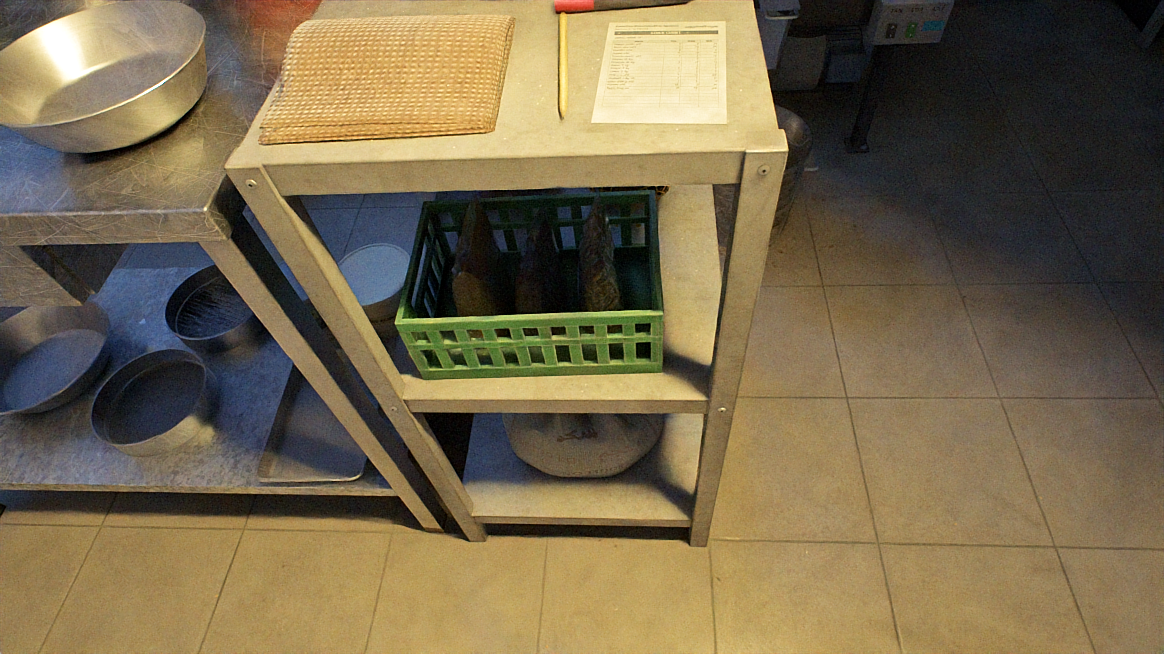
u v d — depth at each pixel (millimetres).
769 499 1245
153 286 1427
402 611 1175
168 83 574
